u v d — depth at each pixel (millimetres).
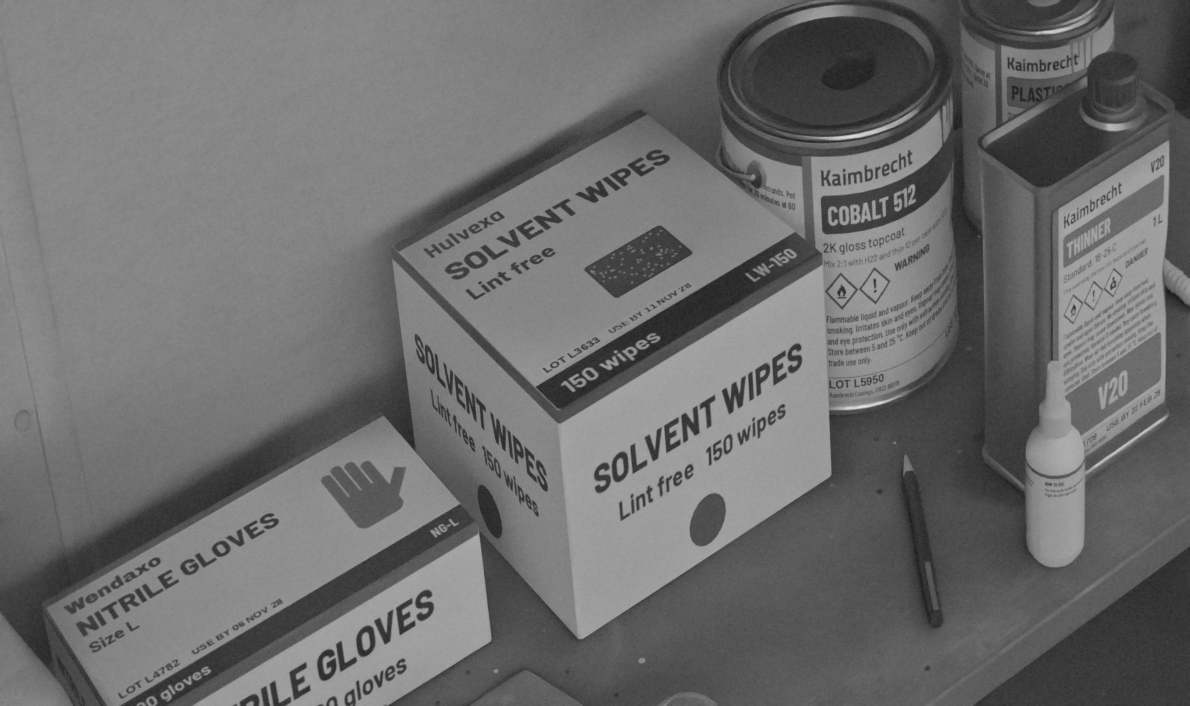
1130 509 1564
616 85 1810
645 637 1533
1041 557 1530
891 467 1621
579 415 1477
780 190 1611
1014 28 1714
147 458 1680
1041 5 1739
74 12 1545
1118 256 1538
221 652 1450
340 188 1701
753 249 1562
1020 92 1725
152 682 1439
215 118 1628
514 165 1780
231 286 1676
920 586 1536
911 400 1668
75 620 1486
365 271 1735
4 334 1588
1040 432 1506
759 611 1538
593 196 1626
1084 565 1532
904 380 1664
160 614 1481
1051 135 1527
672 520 1548
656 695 1495
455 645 1530
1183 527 1554
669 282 1547
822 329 1573
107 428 1654
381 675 1504
